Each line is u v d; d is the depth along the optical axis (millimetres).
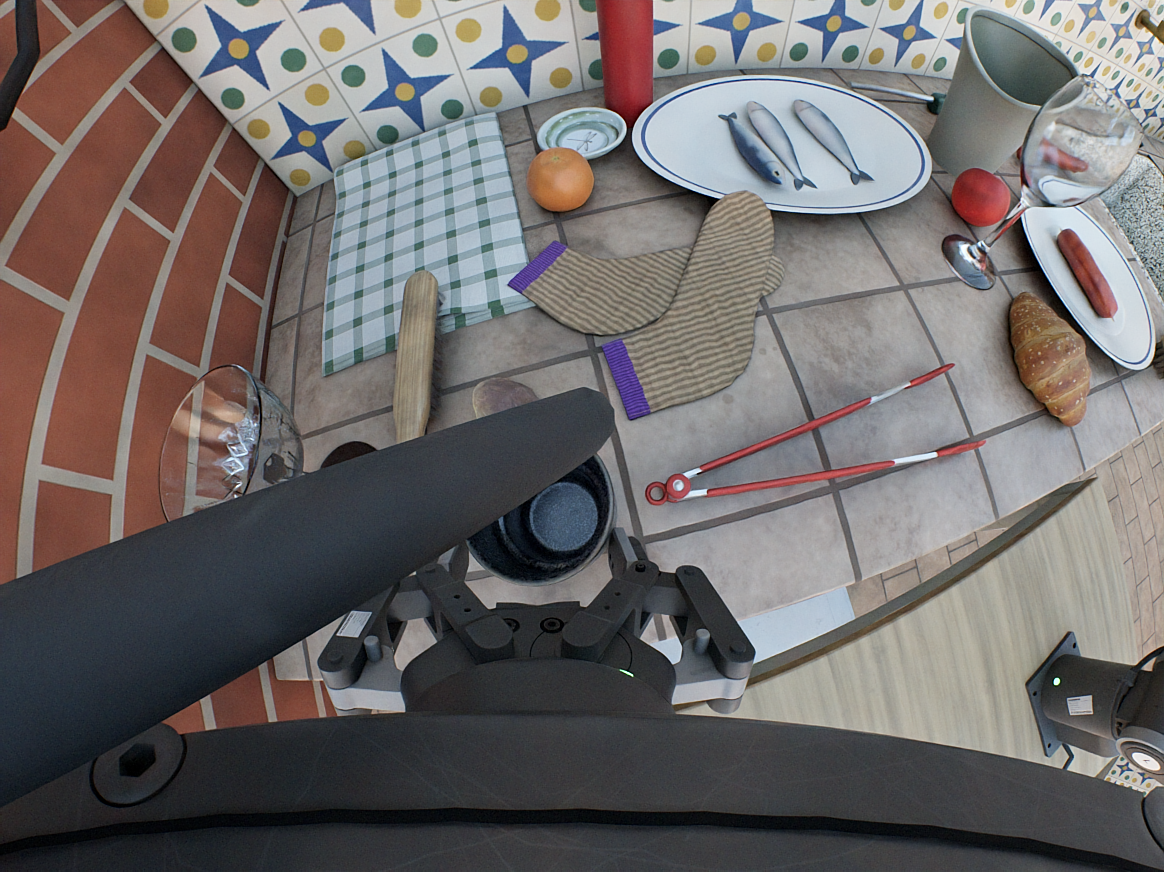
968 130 255
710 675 110
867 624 269
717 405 286
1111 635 187
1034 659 208
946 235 295
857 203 294
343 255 376
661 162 330
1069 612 209
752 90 356
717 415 285
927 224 301
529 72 374
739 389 287
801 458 268
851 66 374
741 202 299
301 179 421
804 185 322
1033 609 220
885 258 298
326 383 344
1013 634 220
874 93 361
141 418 215
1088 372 197
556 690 70
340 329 348
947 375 263
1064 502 241
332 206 418
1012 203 294
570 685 72
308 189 439
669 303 308
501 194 367
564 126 375
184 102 238
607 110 359
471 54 337
